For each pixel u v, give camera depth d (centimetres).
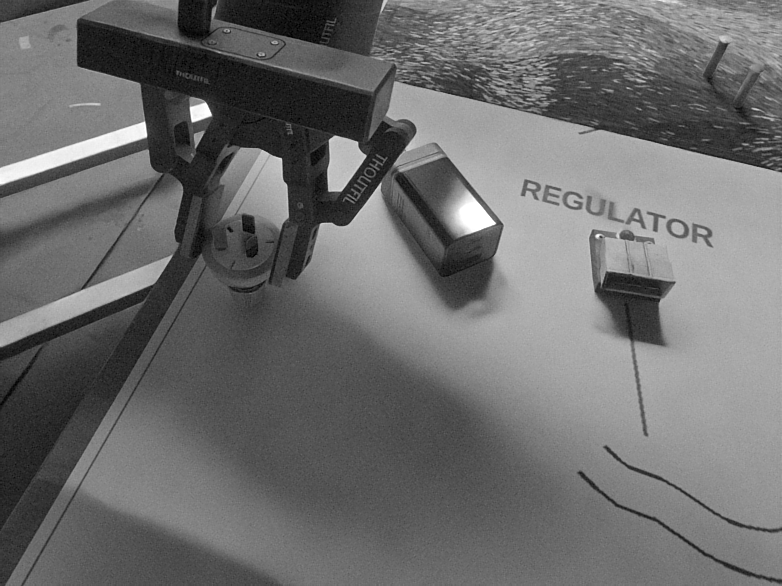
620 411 41.5
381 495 38.4
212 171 40.8
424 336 44.1
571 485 38.9
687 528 37.9
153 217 140.7
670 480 39.3
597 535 37.5
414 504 38.2
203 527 37.5
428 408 41.3
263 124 39.9
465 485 38.8
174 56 32.8
